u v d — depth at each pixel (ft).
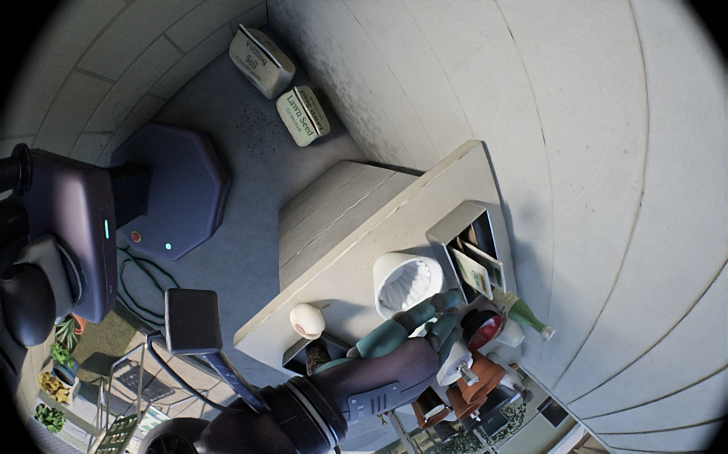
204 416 4.271
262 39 1.683
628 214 0.601
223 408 0.260
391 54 1.212
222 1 1.117
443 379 1.671
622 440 1.097
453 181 1.155
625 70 0.293
